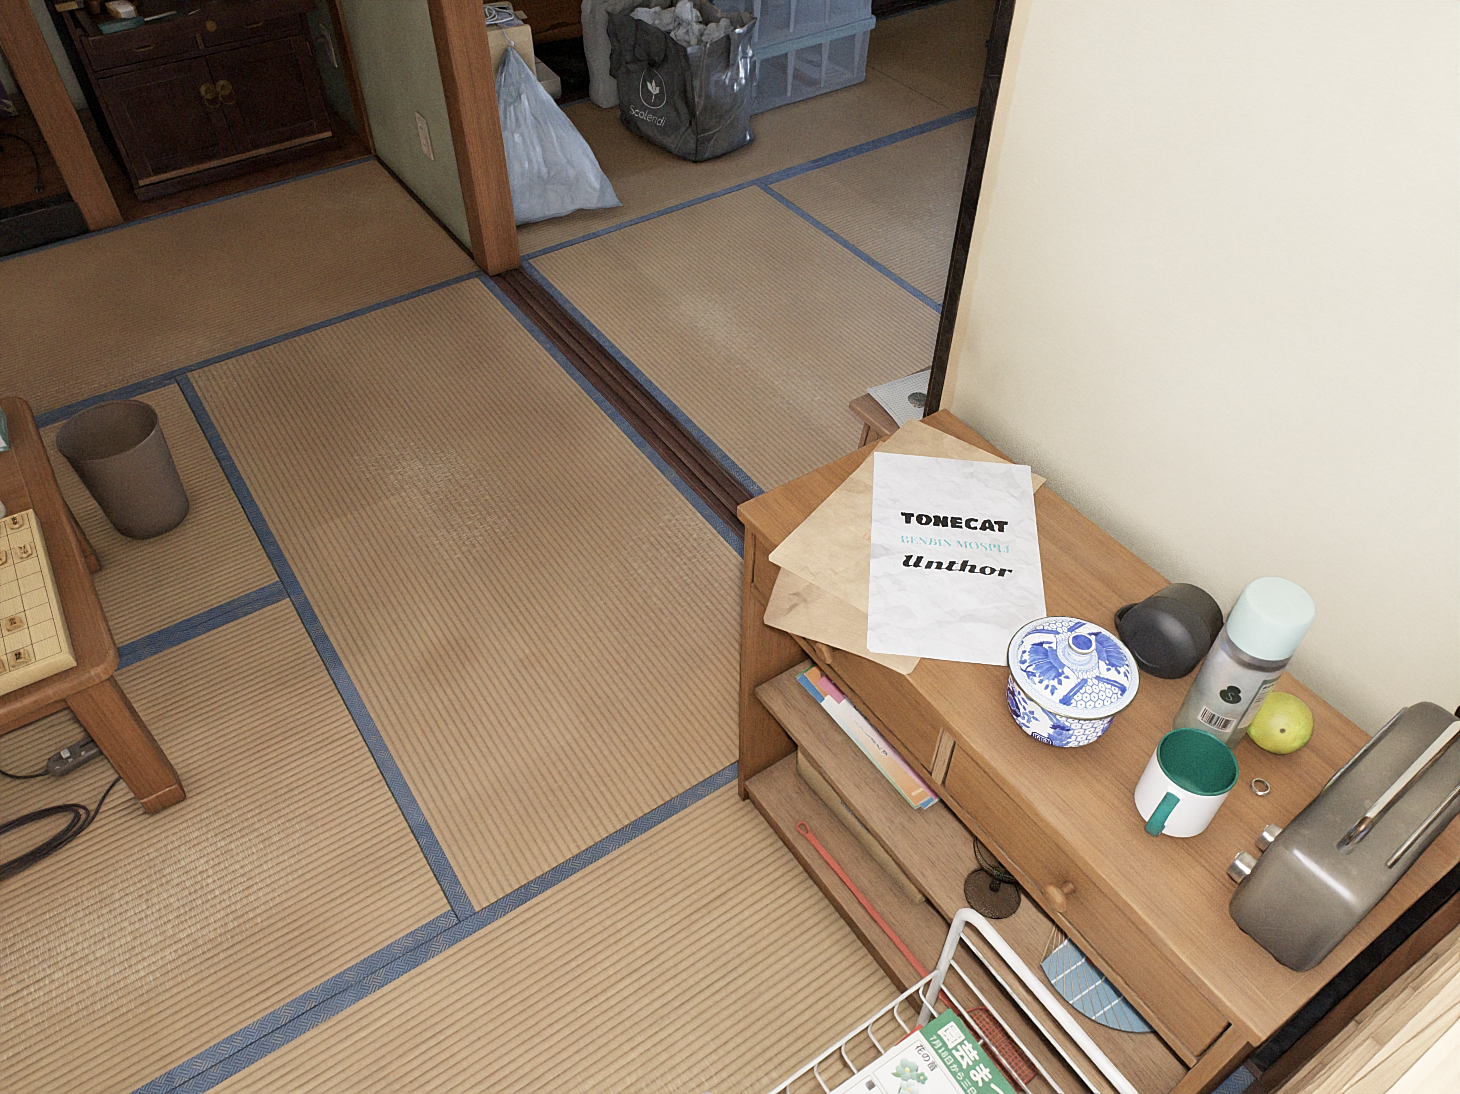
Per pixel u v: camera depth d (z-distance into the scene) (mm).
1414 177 1005
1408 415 1102
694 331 3180
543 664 2319
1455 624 1151
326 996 1825
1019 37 1320
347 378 3021
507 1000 1821
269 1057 1757
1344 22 1002
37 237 3491
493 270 3375
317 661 2324
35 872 1983
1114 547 1479
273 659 2328
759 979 1846
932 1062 1386
